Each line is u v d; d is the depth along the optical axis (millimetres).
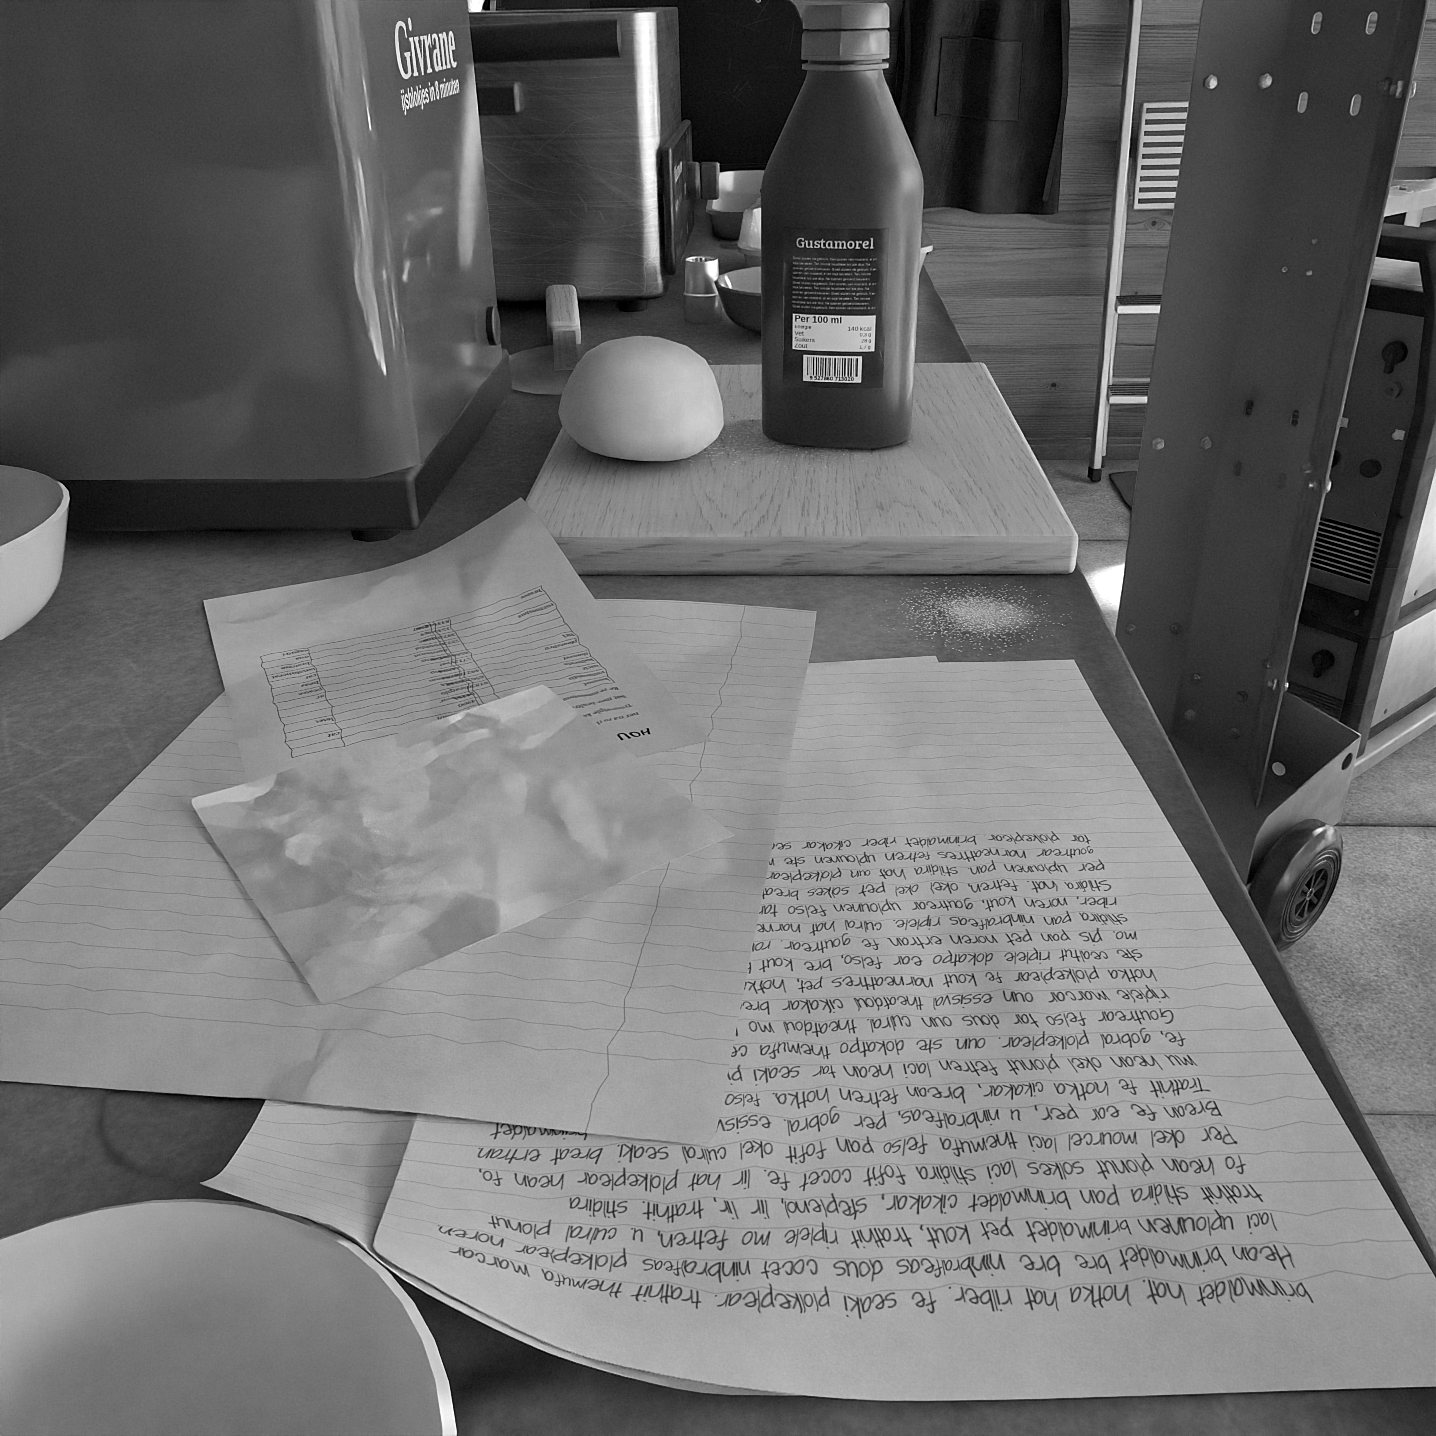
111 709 483
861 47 586
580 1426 238
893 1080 309
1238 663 1894
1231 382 1763
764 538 571
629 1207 277
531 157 994
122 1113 307
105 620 553
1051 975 340
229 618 551
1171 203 3185
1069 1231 271
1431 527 1817
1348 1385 241
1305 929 1759
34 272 553
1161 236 3320
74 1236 229
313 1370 228
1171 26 3097
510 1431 237
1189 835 399
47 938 364
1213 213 1660
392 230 560
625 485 631
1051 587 564
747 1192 281
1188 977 339
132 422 583
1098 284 3382
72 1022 333
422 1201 269
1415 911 1839
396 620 542
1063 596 556
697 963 346
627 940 355
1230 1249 266
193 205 537
